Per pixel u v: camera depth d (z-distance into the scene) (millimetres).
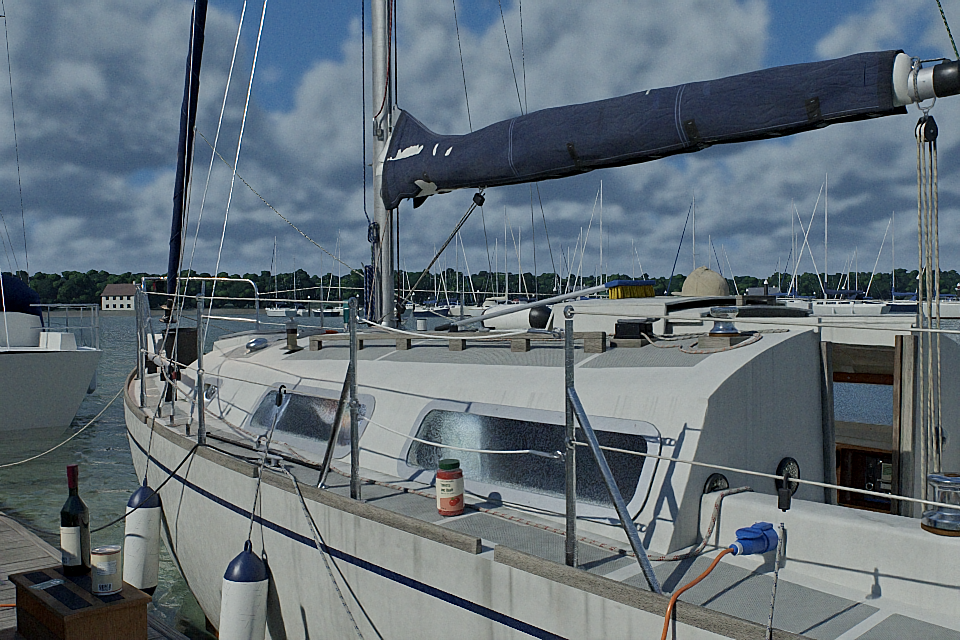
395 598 2451
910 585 1856
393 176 4598
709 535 2190
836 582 1976
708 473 2288
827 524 2005
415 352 3615
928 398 2905
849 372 3786
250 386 4218
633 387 2518
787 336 2566
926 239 2834
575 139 3729
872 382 3711
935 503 1549
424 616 2364
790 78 3082
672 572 2064
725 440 2337
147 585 3924
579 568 2090
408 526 2399
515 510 2565
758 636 1691
